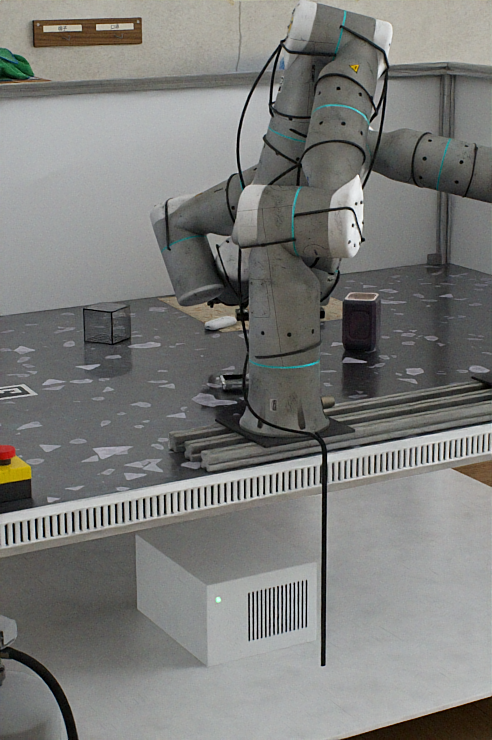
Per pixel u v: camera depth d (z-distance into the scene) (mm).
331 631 3417
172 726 3005
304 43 2807
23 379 3221
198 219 3143
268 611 3293
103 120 3795
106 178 3834
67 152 3768
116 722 3022
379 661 3272
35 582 3692
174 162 3914
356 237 2655
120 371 3276
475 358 3359
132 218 3892
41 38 4178
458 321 3690
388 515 4110
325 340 3522
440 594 3607
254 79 3944
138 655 3308
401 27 4652
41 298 3822
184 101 3889
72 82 3702
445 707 3087
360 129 2709
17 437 2839
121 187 3859
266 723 3014
